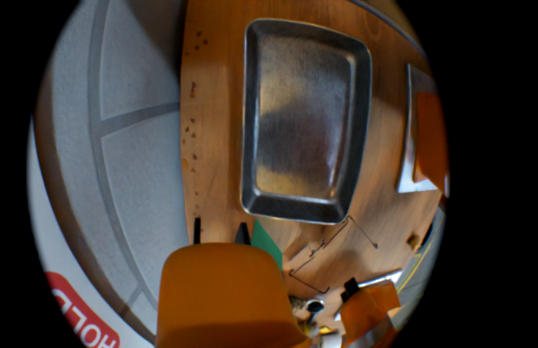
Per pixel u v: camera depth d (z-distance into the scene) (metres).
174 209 0.278
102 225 0.118
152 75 0.167
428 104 0.081
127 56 0.117
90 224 0.101
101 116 0.106
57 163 0.061
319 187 0.197
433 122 0.072
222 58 0.178
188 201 0.266
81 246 0.085
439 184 0.069
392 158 0.151
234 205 0.244
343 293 0.169
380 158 0.159
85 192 0.095
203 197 0.255
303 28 0.121
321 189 0.197
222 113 0.203
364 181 0.178
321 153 0.182
